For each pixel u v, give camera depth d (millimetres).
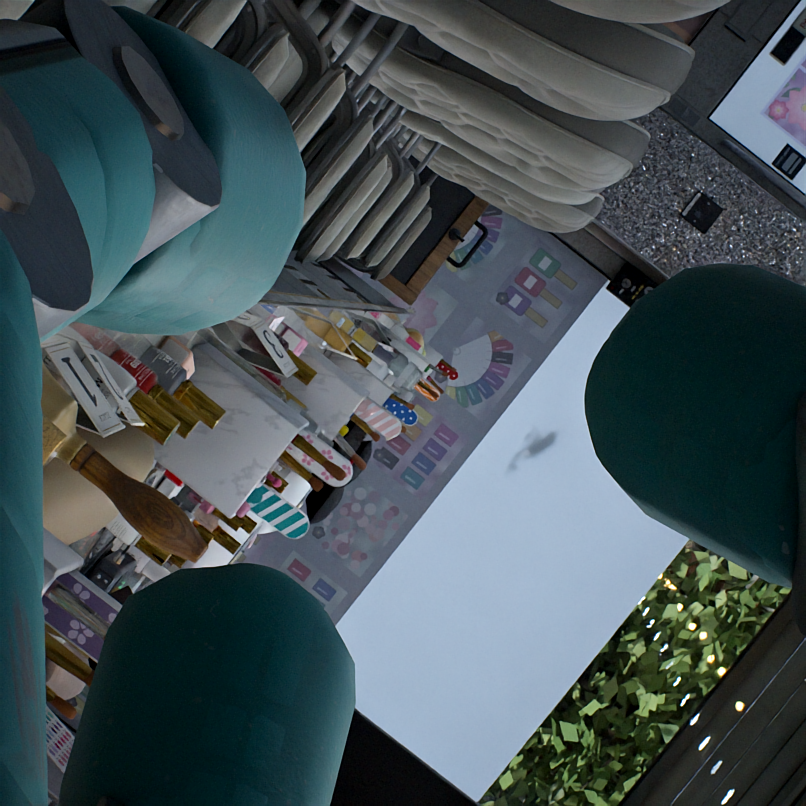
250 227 140
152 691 159
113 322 141
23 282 89
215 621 161
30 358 87
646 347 154
